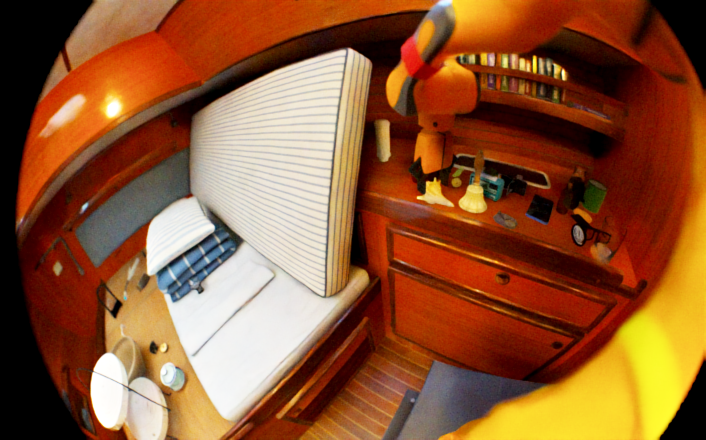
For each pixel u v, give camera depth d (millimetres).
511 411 82
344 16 517
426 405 339
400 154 952
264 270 781
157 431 222
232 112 770
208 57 676
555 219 498
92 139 365
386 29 679
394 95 344
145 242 1261
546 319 453
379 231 695
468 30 164
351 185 582
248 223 815
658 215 205
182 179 1447
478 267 525
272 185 650
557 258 369
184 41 546
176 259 697
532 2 88
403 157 918
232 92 777
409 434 292
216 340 564
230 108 779
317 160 526
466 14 150
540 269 426
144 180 1131
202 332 553
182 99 1026
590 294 339
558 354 474
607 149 537
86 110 262
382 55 973
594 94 400
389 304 918
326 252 586
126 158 945
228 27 537
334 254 607
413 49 242
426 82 318
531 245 399
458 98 336
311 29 582
